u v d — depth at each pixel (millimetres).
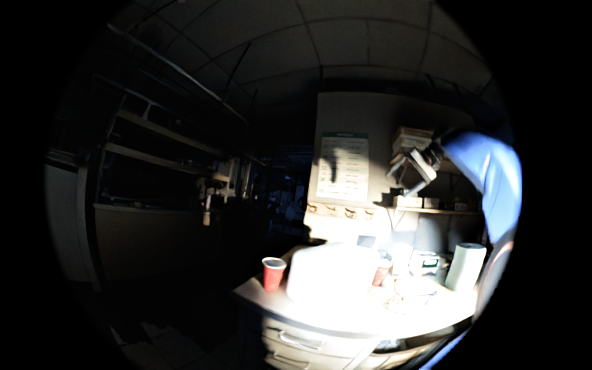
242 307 362
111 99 1299
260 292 379
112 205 593
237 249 2621
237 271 1780
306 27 772
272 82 1645
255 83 1702
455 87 507
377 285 405
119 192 877
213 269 1655
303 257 389
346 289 262
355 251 446
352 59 1028
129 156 733
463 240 424
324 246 498
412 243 680
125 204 740
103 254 415
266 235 3796
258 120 2828
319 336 246
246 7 547
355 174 948
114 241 562
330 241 942
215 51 1084
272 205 4181
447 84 597
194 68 1320
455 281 165
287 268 592
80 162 654
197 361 257
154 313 501
